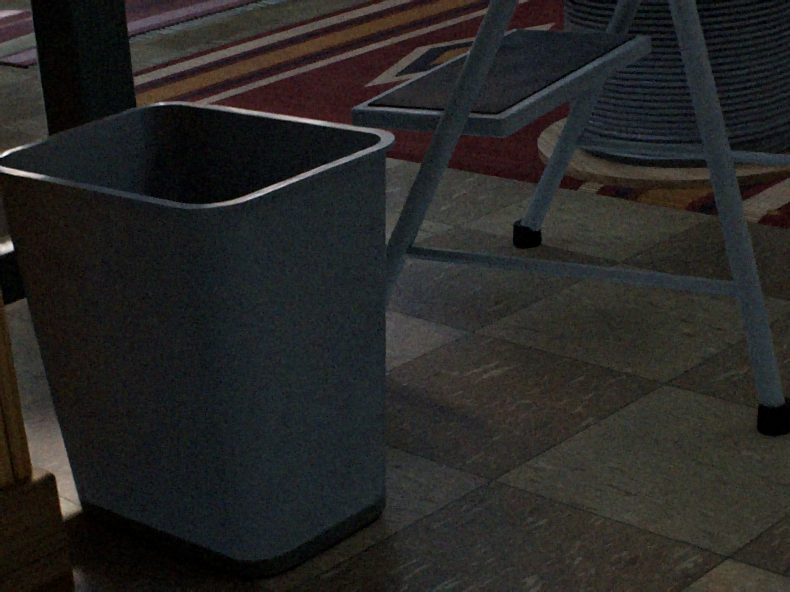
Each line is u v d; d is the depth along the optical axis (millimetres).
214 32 3204
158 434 1360
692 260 1926
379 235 1357
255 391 1296
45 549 1335
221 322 1269
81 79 1546
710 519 1389
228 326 1270
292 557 1366
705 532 1371
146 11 3413
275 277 1282
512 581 1328
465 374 1694
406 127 1633
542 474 1488
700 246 1964
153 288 1295
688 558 1336
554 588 1313
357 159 1308
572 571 1334
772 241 1961
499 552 1371
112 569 1393
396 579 1346
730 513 1395
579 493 1450
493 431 1573
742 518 1385
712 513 1398
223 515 1344
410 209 1632
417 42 2968
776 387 1510
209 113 1478
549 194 1972
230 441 1309
